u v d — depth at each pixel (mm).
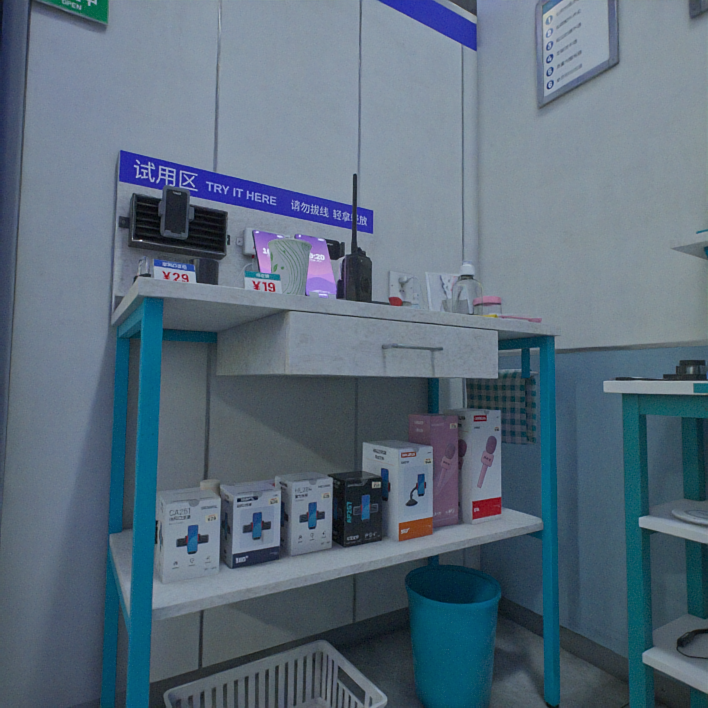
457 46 1597
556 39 1363
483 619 1004
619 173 1195
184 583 725
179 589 704
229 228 1134
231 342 991
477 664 1000
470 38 1630
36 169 953
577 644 1237
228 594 698
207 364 1110
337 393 1290
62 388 958
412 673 1157
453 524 1042
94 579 971
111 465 963
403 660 1211
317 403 1256
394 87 1446
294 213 1225
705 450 1008
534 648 1273
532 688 1105
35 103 958
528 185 1434
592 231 1251
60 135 978
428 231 1489
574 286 1289
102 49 1027
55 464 945
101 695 935
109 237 1016
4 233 835
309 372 746
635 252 1153
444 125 1548
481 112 1616
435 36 1546
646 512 849
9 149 850
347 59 1361
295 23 1278
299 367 737
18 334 924
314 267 991
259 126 1209
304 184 1268
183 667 1051
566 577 1271
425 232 1482
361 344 799
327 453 1265
